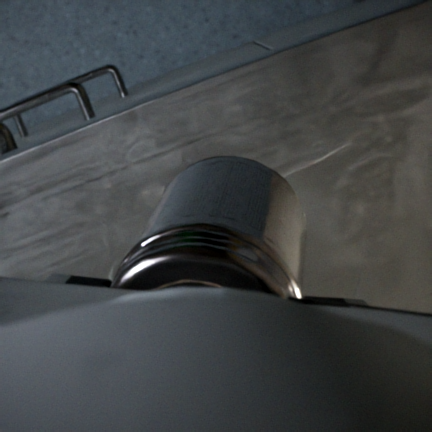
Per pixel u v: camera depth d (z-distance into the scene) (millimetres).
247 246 162
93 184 311
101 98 1083
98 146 307
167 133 306
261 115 304
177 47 1179
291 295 161
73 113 984
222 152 308
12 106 649
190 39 1176
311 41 298
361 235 316
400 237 316
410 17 295
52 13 1165
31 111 1201
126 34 1173
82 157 308
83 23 1169
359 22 300
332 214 314
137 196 312
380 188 311
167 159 309
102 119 305
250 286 156
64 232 316
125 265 163
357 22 304
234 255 156
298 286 167
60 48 1178
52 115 1203
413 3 301
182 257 156
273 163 309
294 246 183
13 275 320
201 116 305
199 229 163
